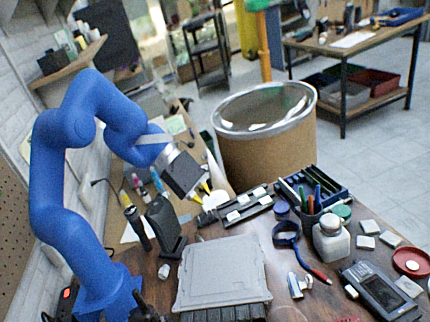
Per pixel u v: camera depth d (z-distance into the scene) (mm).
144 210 1314
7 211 647
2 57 911
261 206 796
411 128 2346
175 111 2171
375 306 493
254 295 559
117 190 1548
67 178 1101
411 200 1801
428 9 3381
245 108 1479
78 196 1142
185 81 5822
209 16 3964
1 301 541
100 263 602
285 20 4056
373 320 496
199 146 1635
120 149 672
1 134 762
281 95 1458
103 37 1924
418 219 1682
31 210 603
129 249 854
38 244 761
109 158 1910
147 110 2137
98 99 568
